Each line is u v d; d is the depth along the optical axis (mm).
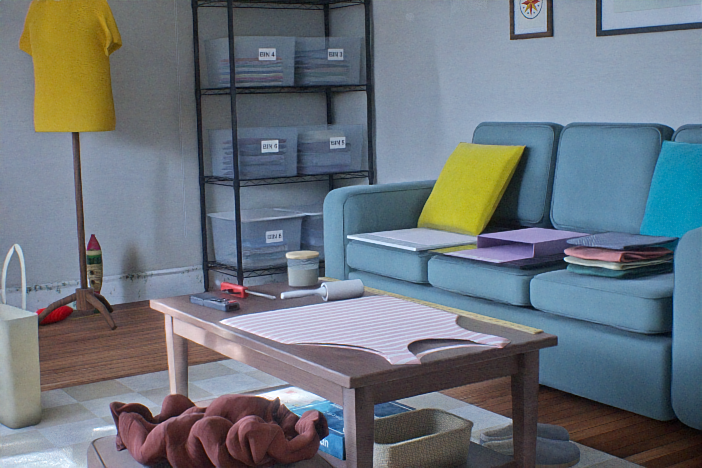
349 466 2044
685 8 3542
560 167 3701
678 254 2573
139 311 4791
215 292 2859
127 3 4881
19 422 3046
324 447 2382
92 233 4896
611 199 3482
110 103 4360
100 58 4313
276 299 2736
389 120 5115
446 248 3466
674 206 3086
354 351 2152
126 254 5000
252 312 2576
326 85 5025
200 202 5152
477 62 4512
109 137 4897
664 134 3352
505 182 3801
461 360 2097
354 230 3934
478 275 3229
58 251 4813
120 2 4862
